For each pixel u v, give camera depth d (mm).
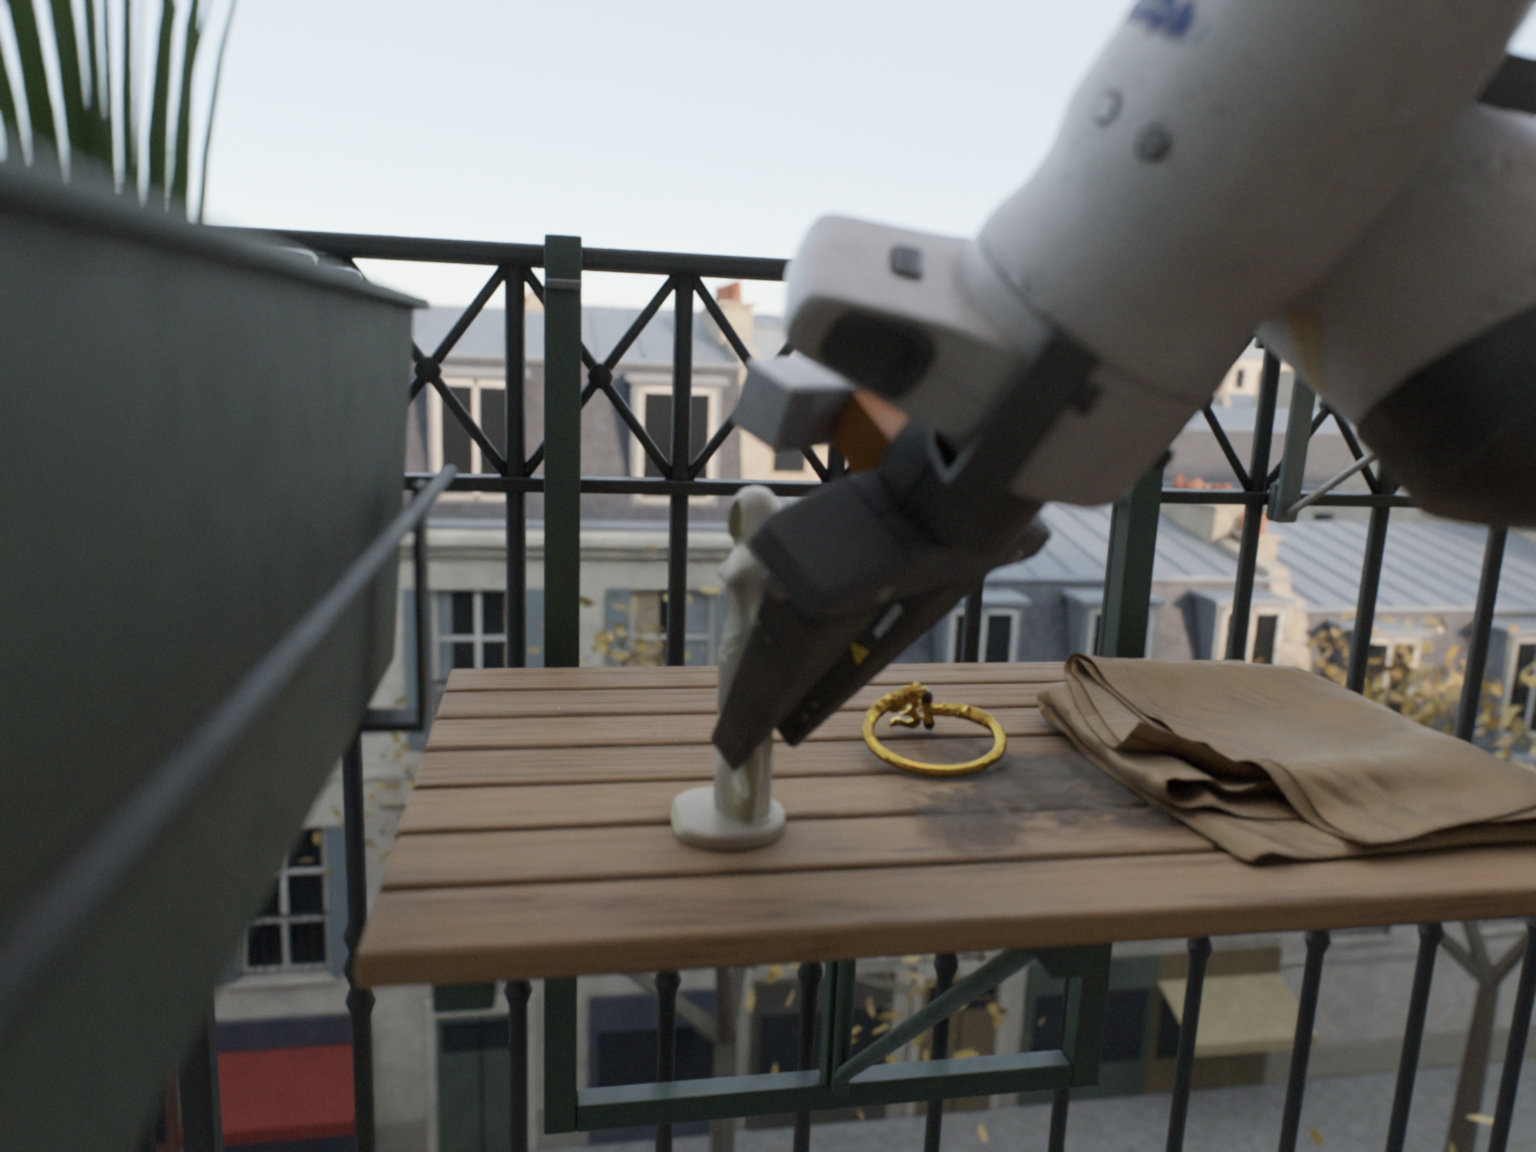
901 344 323
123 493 154
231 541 208
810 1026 903
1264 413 872
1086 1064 912
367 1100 847
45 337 127
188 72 346
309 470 272
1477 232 309
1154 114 280
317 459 280
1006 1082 901
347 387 313
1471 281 308
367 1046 839
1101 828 510
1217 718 629
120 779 160
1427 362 318
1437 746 560
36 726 132
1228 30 265
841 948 414
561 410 732
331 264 254
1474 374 308
